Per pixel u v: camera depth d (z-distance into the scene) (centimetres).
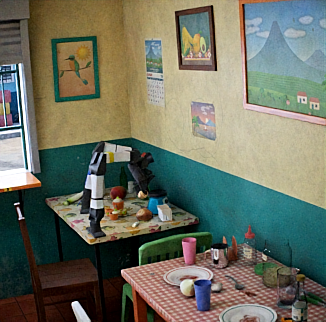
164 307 252.9
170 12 371.6
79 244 463.4
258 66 289.3
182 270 288.3
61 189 450.6
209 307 247.7
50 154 442.8
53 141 442.1
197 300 246.6
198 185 370.2
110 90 453.1
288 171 279.4
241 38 297.3
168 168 409.0
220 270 288.7
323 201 257.3
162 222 368.5
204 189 363.4
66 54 434.6
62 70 435.5
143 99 433.0
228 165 332.1
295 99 265.5
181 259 306.5
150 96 419.7
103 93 451.3
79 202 404.4
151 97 418.5
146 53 415.9
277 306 245.3
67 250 460.3
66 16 430.1
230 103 320.4
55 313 418.5
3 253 440.3
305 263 275.6
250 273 282.2
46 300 441.0
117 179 467.2
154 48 402.1
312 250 269.3
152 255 313.9
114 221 376.3
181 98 375.0
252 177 310.3
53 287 354.4
